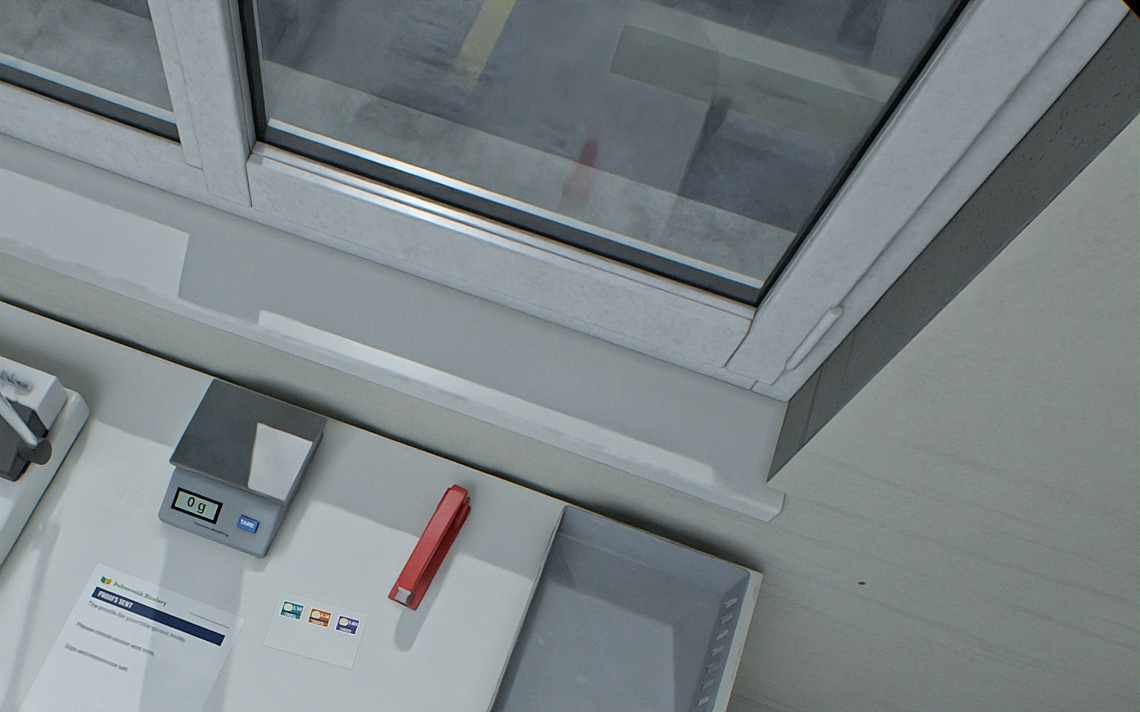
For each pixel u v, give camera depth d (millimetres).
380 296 923
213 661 927
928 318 627
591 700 925
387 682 927
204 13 709
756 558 1006
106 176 958
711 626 955
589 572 970
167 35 764
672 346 858
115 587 948
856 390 715
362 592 957
